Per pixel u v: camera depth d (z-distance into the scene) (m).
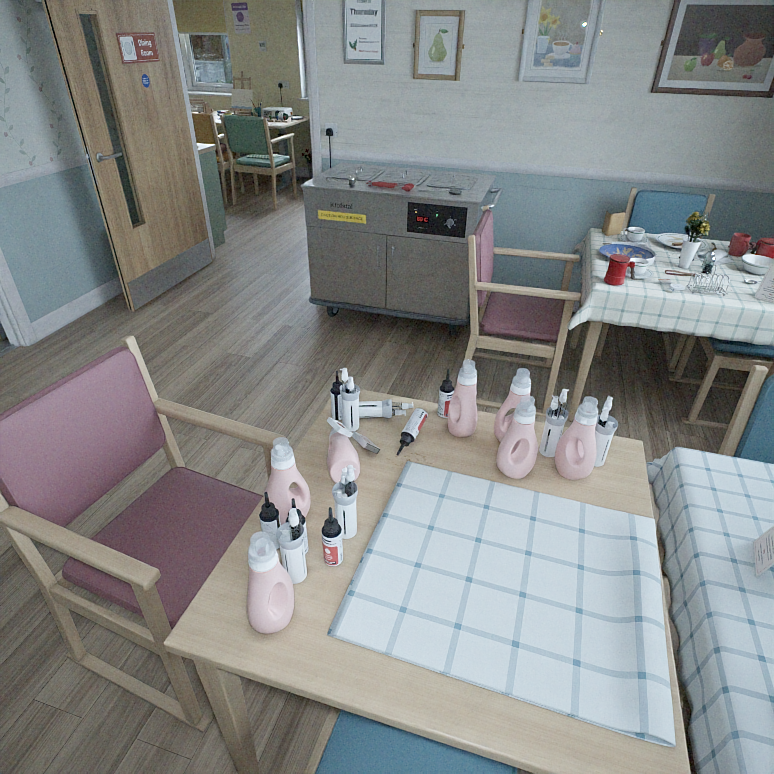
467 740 0.858
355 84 3.479
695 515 1.256
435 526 1.211
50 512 1.403
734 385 3.054
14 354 3.256
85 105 3.070
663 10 2.848
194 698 1.493
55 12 2.798
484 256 2.532
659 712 0.872
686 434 2.704
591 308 2.385
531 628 1.012
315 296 3.538
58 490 1.410
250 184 6.750
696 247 2.482
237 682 1.143
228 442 2.603
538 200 3.534
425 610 1.041
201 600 1.058
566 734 0.867
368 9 3.231
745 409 1.556
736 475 1.371
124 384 1.558
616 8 2.899
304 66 6.525
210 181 4.589
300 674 0.941
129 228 3.559
